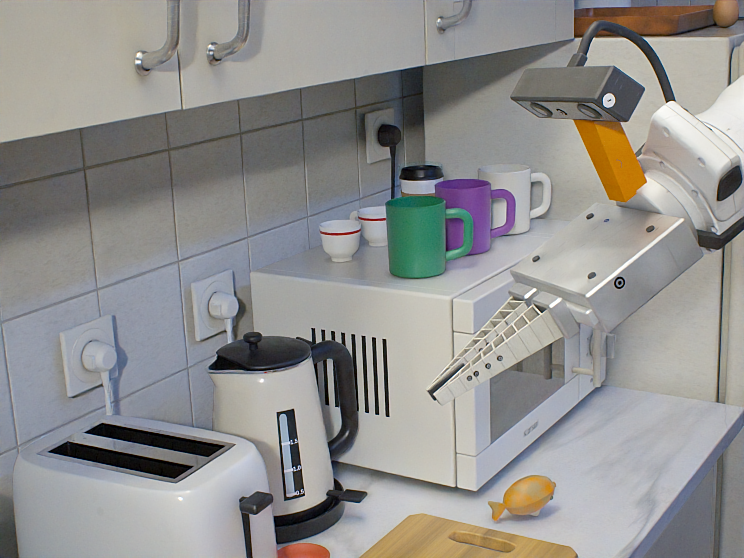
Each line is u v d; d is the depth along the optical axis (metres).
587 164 1.805
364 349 1.502
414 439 1.495
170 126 1.483
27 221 1.297
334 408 1.554
